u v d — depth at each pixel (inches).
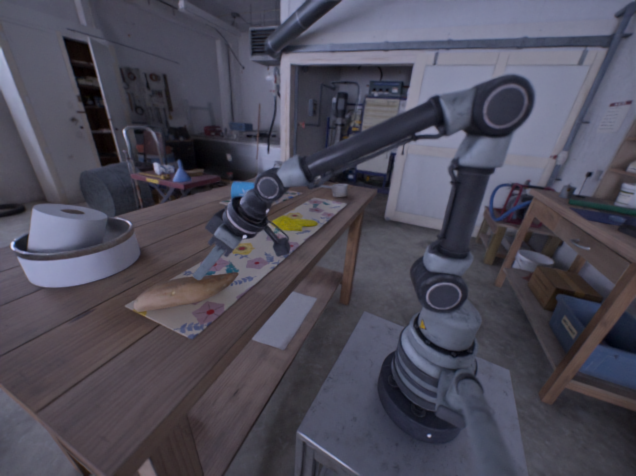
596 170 77.18
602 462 40.35
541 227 91.84
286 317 53.33
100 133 131.81
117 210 103.54
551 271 67.40
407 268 92.33
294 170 13.39
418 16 103.28
